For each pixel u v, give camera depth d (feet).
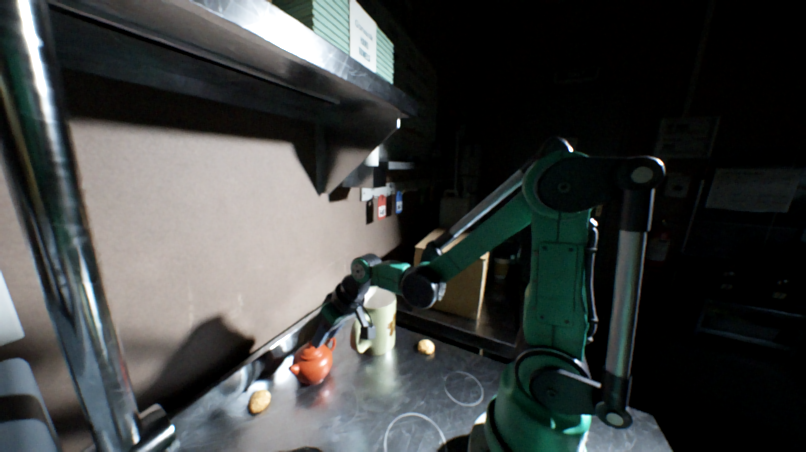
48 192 0.195
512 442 0.845
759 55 5.355
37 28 0.173
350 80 0.937
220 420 1.253
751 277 5.516
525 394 0.837
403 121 3.118
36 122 0.181
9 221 0.734
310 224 1.940
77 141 0.838
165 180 1.080
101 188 0.905
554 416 0.782
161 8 0.610
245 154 1.400
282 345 1.658
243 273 1.474
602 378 0.631
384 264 1.133
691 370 4.918
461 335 2.084
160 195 1.070
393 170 3.147
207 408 1.241
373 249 2.916
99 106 0.875
